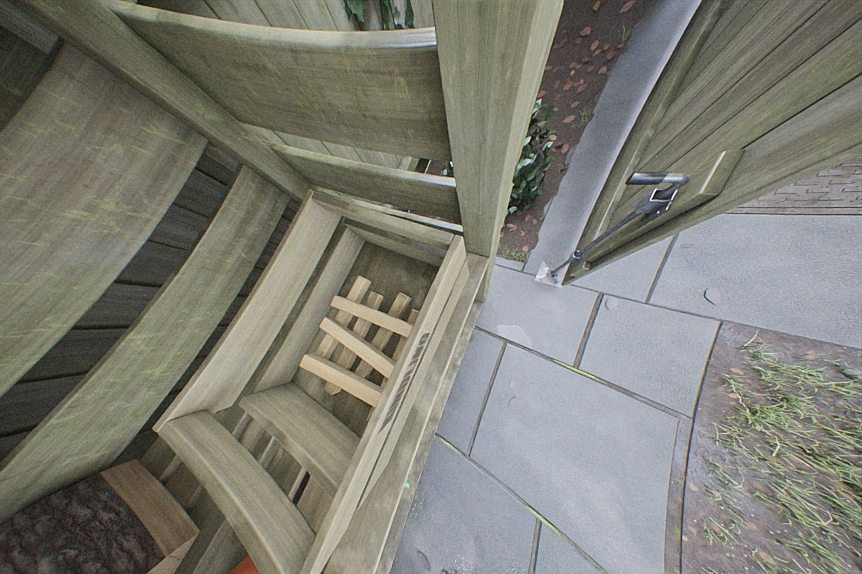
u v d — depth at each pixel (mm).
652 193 446
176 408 260
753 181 346
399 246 321
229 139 364
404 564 920
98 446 424
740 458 742
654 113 747
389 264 382
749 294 807
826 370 746
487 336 999
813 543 699
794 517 711
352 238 375
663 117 724
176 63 310
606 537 777
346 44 180
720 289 824
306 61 207
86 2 277
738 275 823
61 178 310
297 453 272
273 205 478
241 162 413
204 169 507
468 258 350
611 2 1189
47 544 363
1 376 336
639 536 761
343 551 312
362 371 328
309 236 301
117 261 353
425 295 346
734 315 802
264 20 537
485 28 99
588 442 823
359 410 336
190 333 443
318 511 333
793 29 455
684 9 1084
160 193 359
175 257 512
